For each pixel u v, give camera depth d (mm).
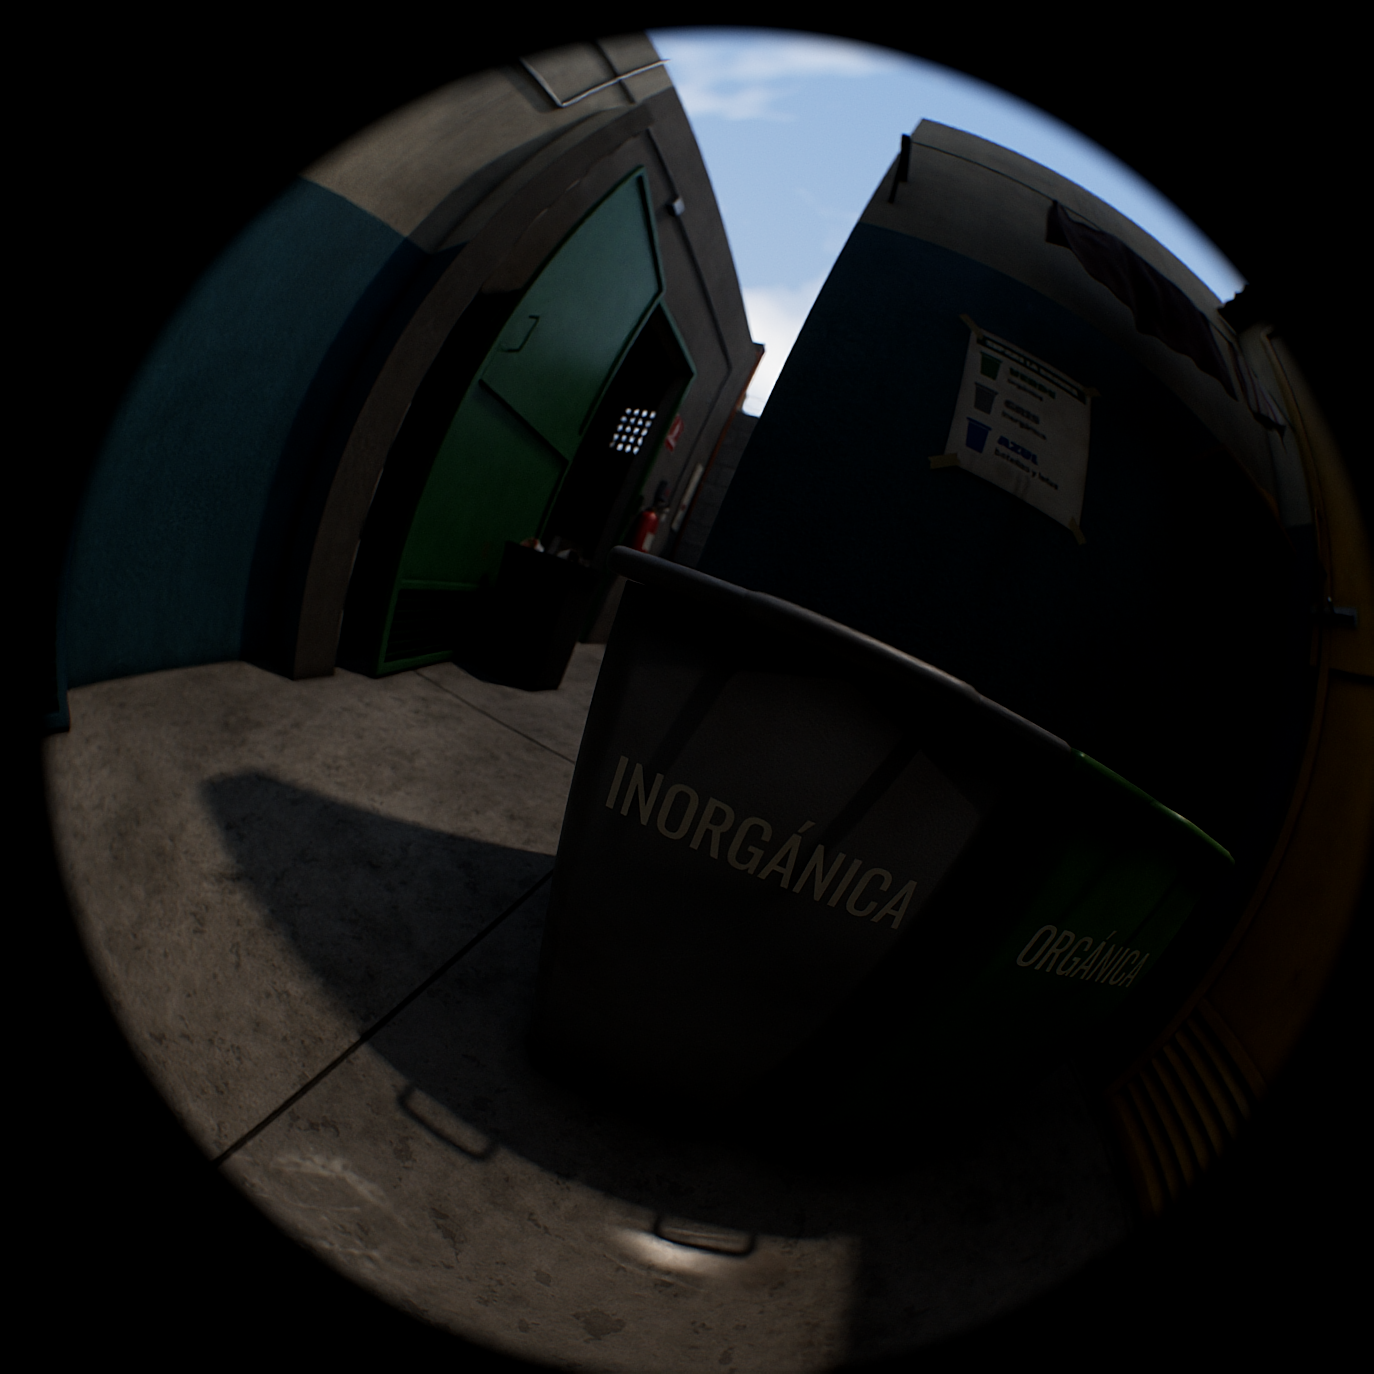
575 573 1411
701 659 211
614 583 2891
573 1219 166
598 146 427
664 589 206
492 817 744
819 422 461
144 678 305
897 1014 245
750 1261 150
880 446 451
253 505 533
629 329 1486
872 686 196
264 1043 143
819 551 488
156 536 247
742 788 218
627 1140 282
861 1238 175
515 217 527
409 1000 330
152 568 266
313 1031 206
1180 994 314
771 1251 164
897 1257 135
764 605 161
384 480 942
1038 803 205
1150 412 318
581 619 1580
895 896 210
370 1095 189
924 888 207
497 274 777
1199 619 362
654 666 217
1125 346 295
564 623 1496
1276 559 213
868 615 487
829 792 209
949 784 195
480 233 495
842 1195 243
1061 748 174
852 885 215
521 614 1442
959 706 152
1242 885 280
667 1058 274
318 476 660
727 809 221
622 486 2612
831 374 445
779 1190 250
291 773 513
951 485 440
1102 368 330
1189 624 370
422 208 334
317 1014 227
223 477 395
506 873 623
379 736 784
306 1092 138
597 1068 298
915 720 194
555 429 1424
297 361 414
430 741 880
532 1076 319
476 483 1151
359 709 832
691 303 1841
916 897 209
